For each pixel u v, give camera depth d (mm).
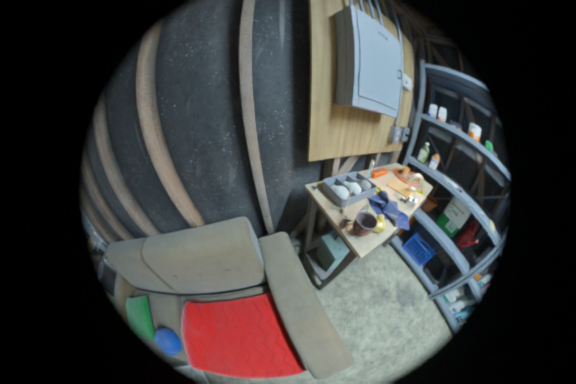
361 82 292
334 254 654
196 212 532
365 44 196
